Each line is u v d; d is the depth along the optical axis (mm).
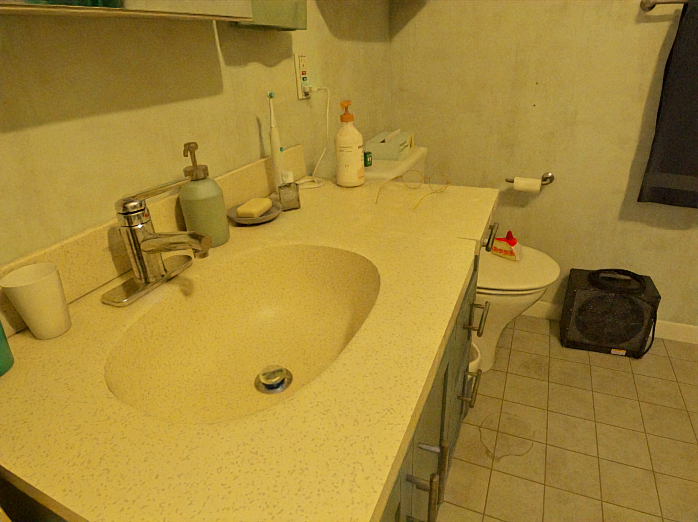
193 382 619
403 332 496
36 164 543
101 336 518
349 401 401
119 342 517
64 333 528
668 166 1388
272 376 613
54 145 561
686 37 1214
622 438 1298
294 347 698
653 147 1367
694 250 1547
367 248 714
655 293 1504
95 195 628
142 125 687
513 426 1373
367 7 1432
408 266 647
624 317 1601
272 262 758
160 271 631
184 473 337
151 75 688
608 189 1583
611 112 1472
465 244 708
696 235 1523
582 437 1314
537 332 1821
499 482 1195
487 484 1192
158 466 343
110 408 406
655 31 1321
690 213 1501
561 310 1861
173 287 626
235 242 768
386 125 1766
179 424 385
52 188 567
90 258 615
